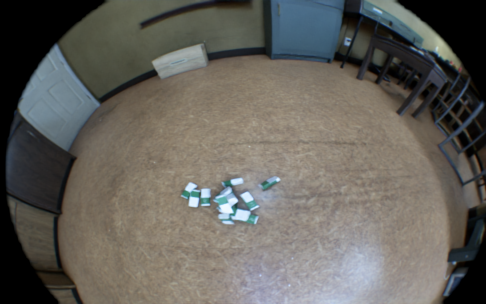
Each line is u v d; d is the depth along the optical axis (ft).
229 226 1.133
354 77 2.480
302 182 1.274
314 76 2.348
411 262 0.642
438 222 0.739
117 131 1.998
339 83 2.215
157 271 0.915
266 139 1.536
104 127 2.230
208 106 1.934
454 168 0.980
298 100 1.874
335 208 1.128
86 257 0.846
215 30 2.286
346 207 1.119
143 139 1.744
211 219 1.169
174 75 3.031
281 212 1.161
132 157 1.600
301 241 1.026
